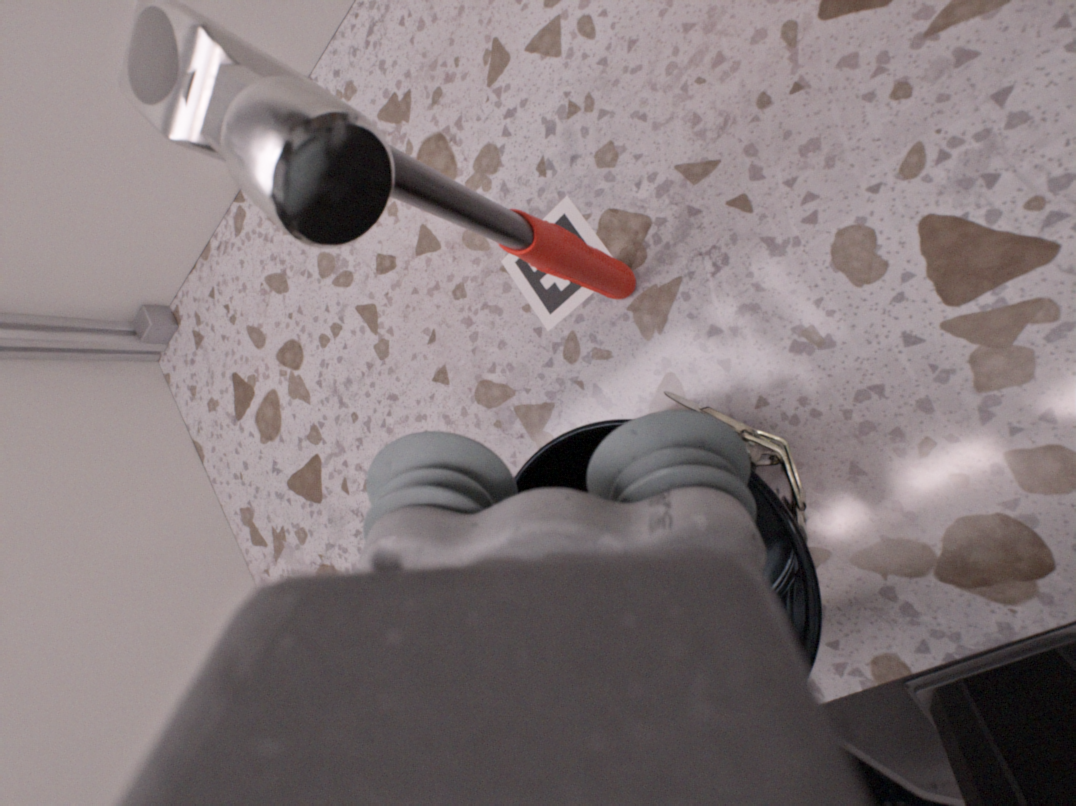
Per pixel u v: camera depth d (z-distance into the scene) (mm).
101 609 528
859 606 329
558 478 351
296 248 578
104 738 474
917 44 298
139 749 486
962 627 304
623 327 396
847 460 328
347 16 518
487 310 456
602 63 391
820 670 343
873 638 327
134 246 610
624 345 396
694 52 358
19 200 501
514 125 432
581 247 292
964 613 303
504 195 441
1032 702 571
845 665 335
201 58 103
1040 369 281
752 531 79
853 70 314
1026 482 286
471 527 87
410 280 498
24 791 422
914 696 705
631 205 387
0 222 508
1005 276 285
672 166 370
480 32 443
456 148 462
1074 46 267
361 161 99
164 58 107
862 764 967
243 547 664
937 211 298
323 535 585
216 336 666
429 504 91
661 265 378
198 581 609
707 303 364
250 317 627
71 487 572
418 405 503
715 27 351
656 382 385
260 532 644
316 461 583
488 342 458
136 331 696
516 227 233
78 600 519
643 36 375
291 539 614
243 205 621
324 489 579
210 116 106
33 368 616
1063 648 614
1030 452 285
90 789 449
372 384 532
